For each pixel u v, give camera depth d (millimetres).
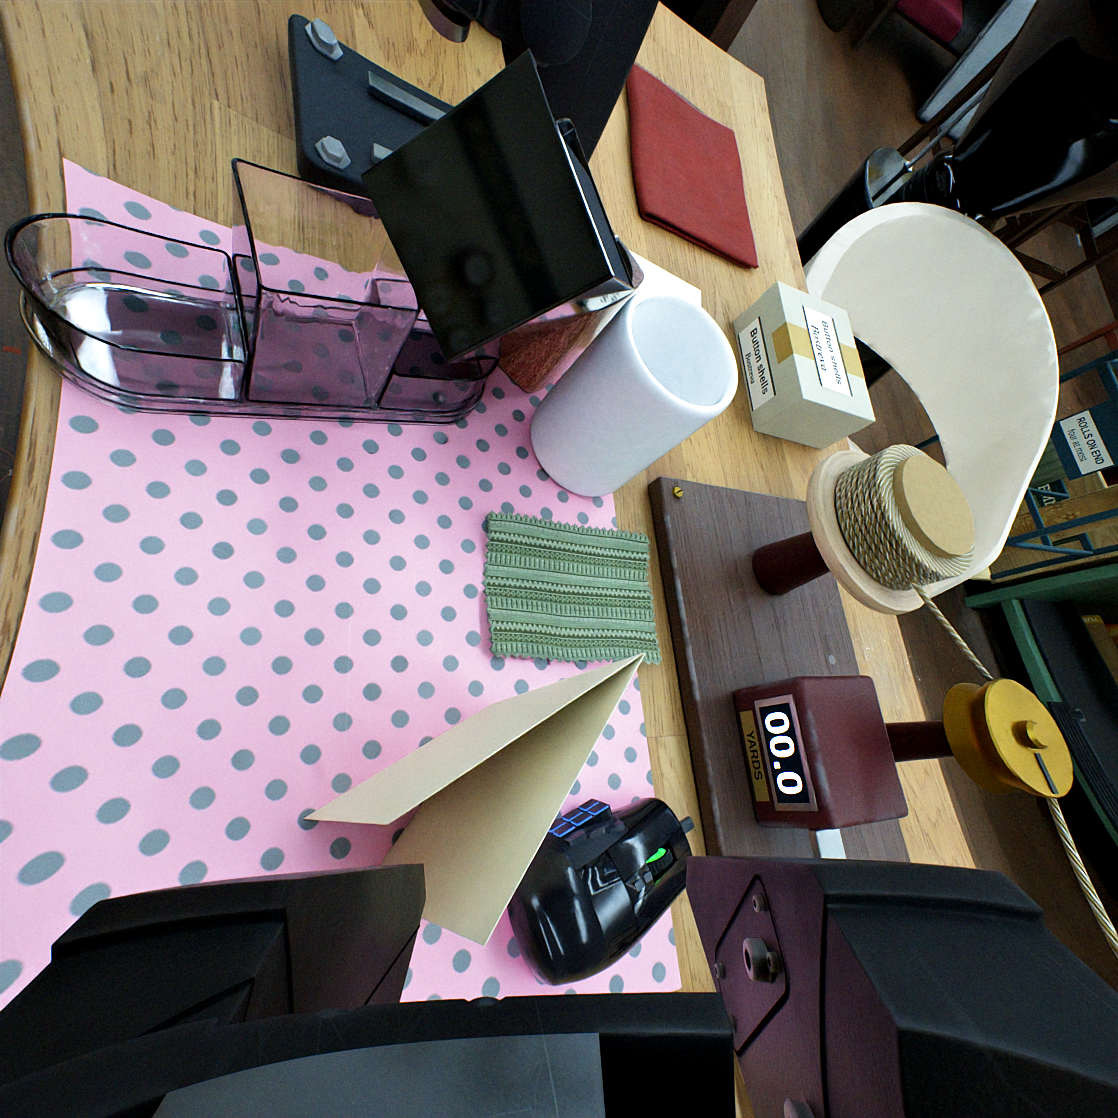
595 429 404
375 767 341
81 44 401
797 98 3065
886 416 2588
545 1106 60
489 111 287
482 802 277
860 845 476
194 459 347
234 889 87
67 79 390
